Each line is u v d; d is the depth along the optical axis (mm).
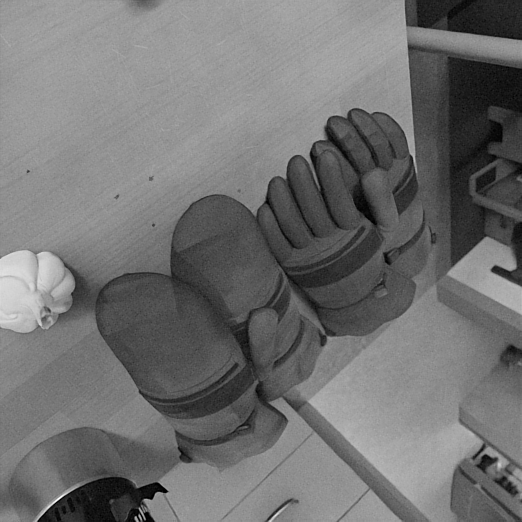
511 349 3817
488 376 3724
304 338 514
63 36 293
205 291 416
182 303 366
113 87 324
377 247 468
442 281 2465
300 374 537
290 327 481
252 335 402
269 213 435
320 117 449
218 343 389
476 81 1877
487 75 1904
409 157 502
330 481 1539
